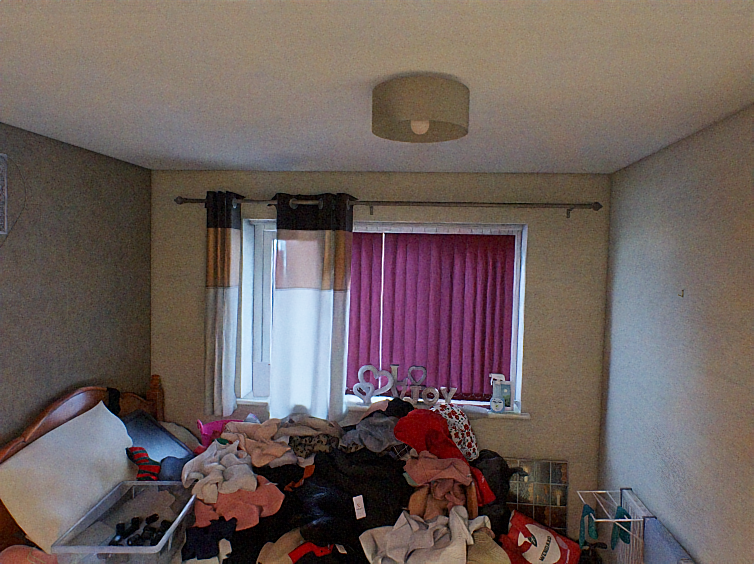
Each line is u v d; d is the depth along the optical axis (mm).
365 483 2476
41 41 1360
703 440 1989
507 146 2466
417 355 3421
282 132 2298
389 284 3408
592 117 1941
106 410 2715
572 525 3259
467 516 2083
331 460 2654
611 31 1219
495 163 2903
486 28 1220
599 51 1336
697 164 2098
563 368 3220
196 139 2481
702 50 1314
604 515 3083
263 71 1542
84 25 1257
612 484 2963
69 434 2445
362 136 2336
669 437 2273
